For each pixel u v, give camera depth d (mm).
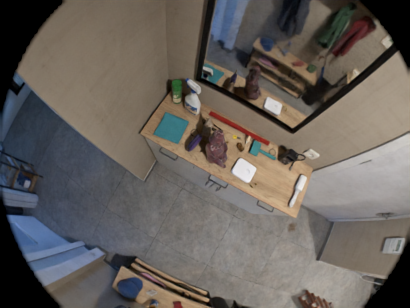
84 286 925
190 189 1947
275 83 746
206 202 1937
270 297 1725
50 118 1876
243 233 1902
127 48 588
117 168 1885
